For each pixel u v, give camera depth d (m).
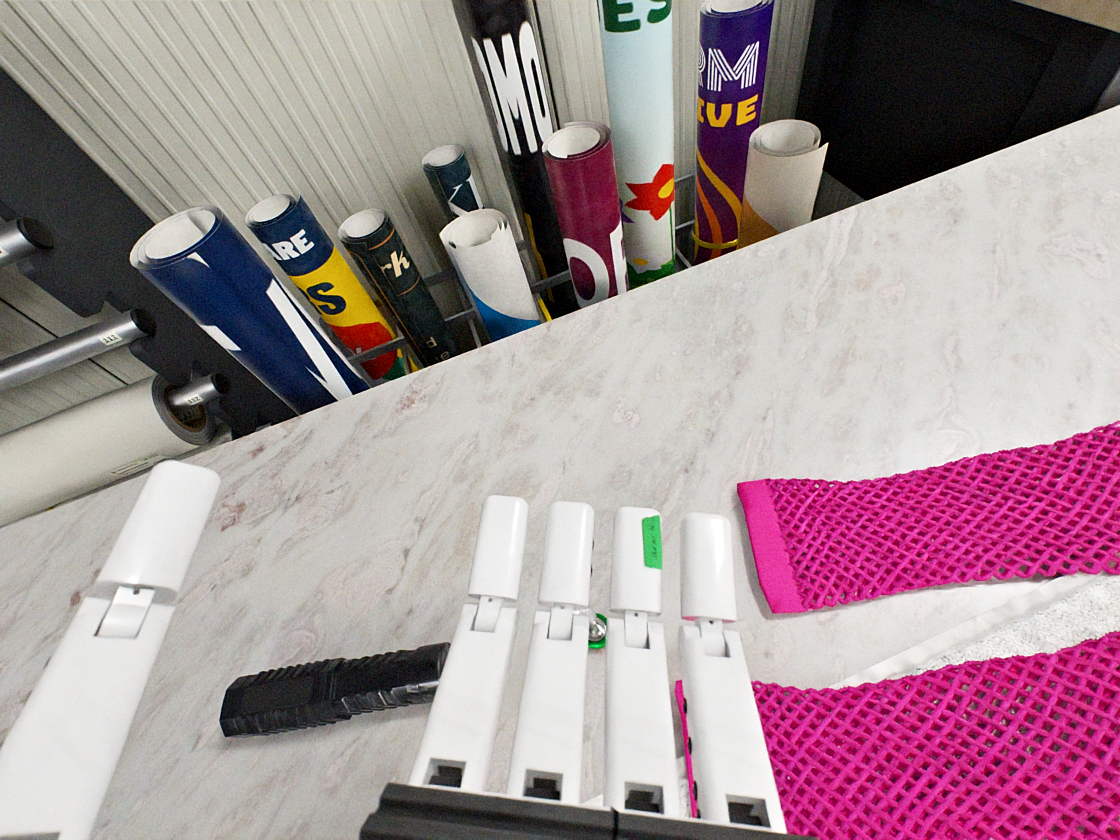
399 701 0.296
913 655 0.277
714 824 0.083
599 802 0.268
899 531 0.309
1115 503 0.294
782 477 0.352
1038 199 0.449
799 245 0.475
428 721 0.111
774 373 0.401
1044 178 0.462
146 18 0.691
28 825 0.069
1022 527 0.297
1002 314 0.390
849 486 0.331
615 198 0.634
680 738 0.280
